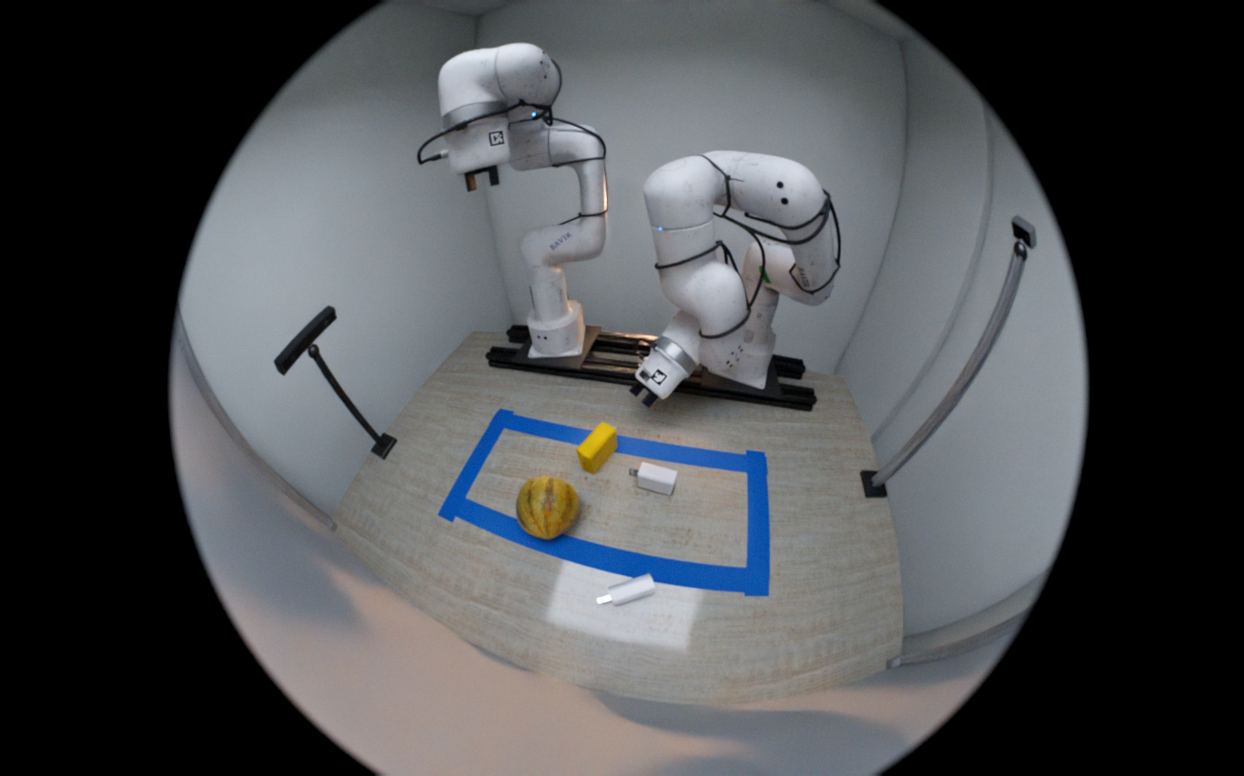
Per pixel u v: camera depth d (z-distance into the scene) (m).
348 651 0.058
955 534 0.414
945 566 0.398
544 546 0.375
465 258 1.235
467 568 0.335
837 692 0.141
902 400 0.891
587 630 0.285
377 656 0.080
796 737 0.068
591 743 0.086
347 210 0.503
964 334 0.515
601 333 0.711
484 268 1.410
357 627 0.097
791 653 0.230
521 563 0.352
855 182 0.789
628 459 0.491
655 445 0.512
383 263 0.758
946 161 0.303
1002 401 0.315
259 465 0.164
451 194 0.985
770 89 0.620
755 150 0.865
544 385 0.633
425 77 0.442
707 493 0.438
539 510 0.337
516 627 0.279
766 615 0.283
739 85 0.651
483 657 0.212
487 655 0.226
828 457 0.469
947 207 0.423
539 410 0.577
